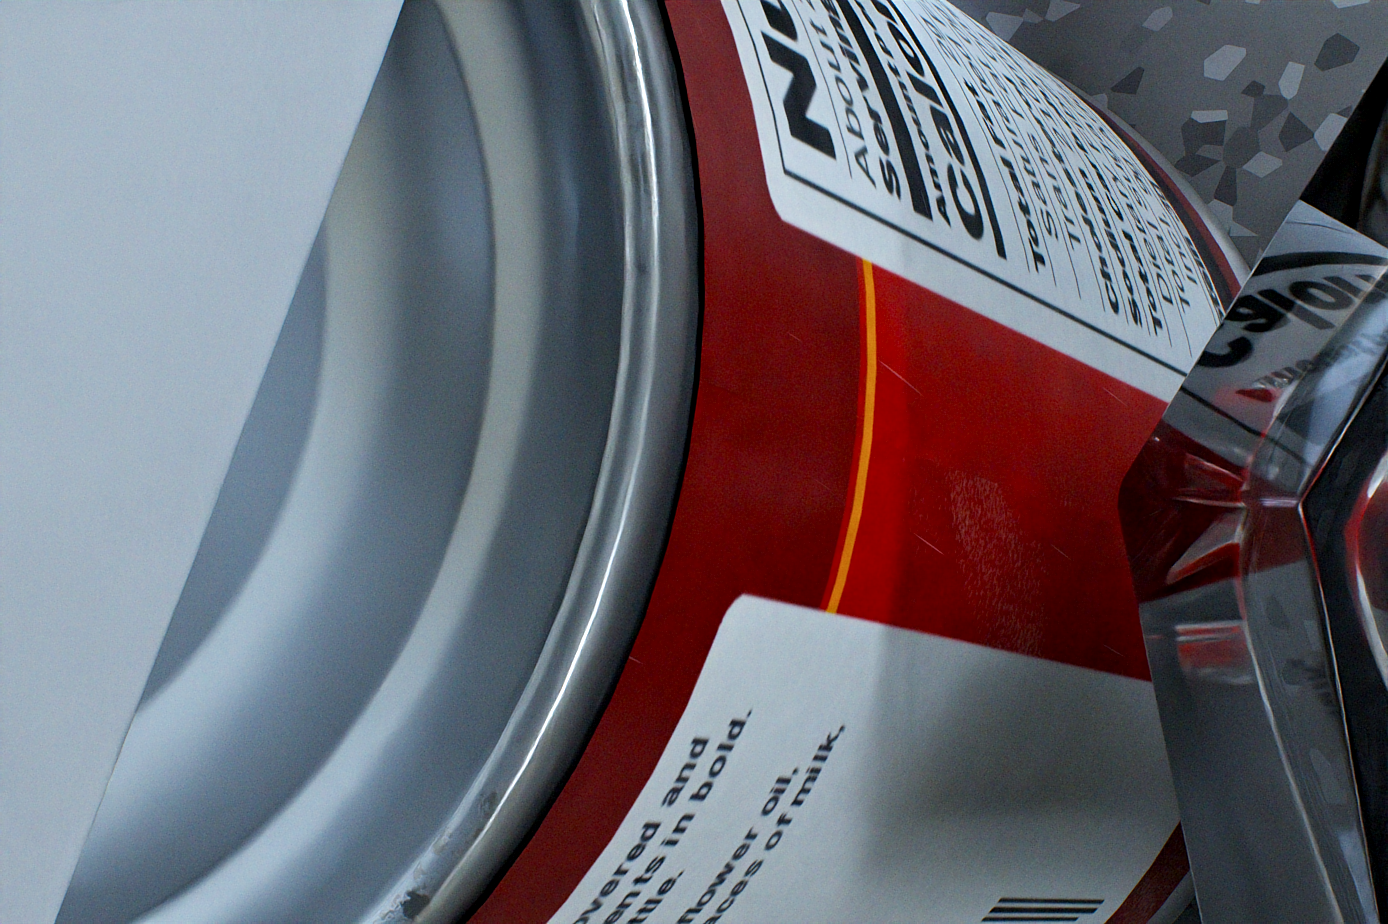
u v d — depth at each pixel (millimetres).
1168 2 253
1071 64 255
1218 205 250
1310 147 248
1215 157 251
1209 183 251
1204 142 251
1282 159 249
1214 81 251
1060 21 256
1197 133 252
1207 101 252
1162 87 253
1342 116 248
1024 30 257
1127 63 254
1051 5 256
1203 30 252
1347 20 249
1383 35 247
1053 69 256
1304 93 249
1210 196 251
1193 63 252
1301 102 249
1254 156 250
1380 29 248
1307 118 249
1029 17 257
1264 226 249
